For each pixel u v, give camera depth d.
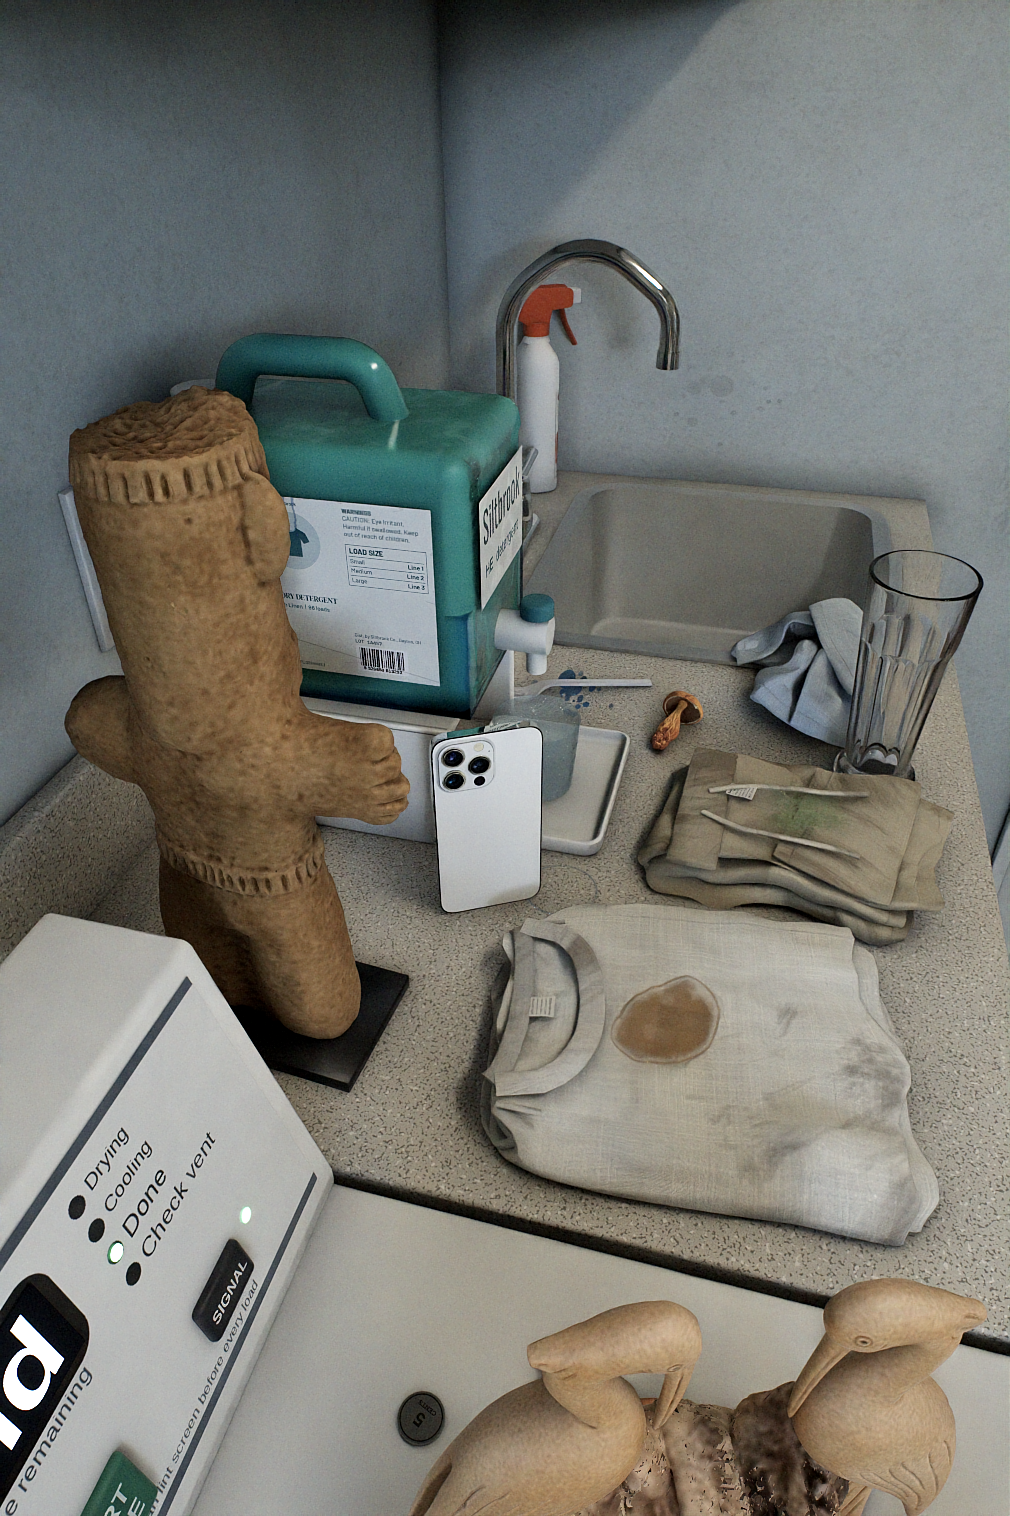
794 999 0.608
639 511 1.332
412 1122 0.568
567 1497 0.316
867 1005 0.609
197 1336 0.428
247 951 0.582
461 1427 0.444
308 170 0.897
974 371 1.193
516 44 1.130
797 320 1.212
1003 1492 0.421
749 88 1.097
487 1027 0.621
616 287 1.245
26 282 0.588
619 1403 0.309
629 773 0.828
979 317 1.161
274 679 0.478
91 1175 0.387
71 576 0.664
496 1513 0.323
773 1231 0.513
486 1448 0.322
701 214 1.176
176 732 0.470
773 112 1.103
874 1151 0.516
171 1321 0.415
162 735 0.474
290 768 0.485
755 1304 0.484
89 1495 0.369
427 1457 0.435
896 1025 0.617
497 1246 0.509
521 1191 0.533
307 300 0.930
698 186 1.161
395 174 1.084
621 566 1.376
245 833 0.509
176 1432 0.411
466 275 1.284
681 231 1.192
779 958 0.628
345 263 0.996
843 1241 0.509
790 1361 0.464
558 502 1.298
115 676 0.529
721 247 1.190
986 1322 0.476
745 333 1.236
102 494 0.404
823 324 1.207
